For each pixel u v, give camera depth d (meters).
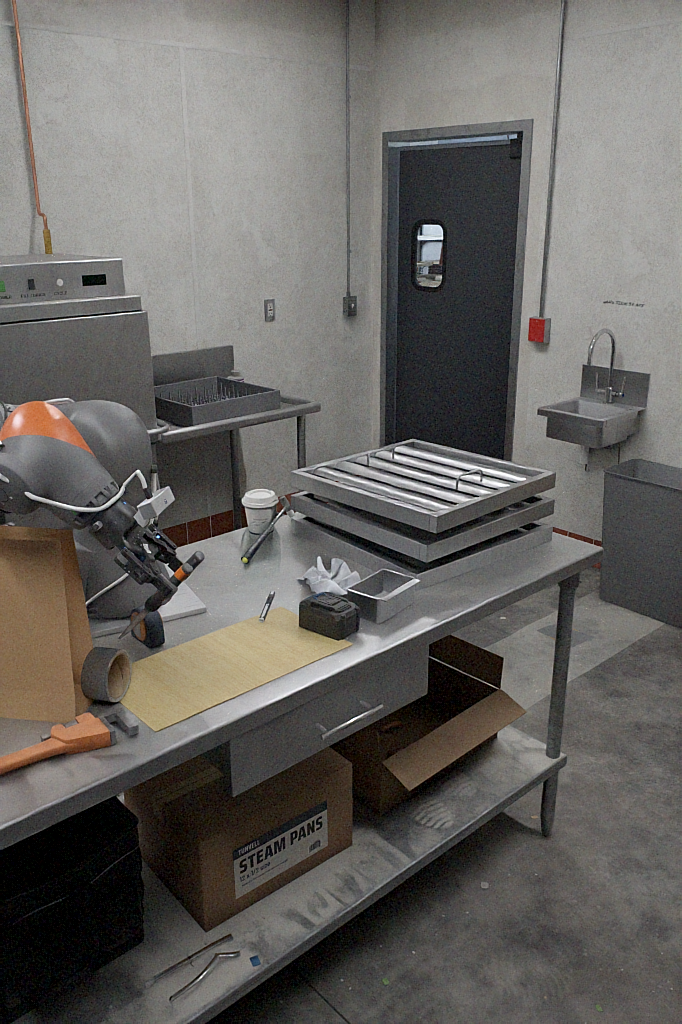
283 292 4.676
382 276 5.017
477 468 2.309
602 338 4.054
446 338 4.869
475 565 2.099
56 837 1.920
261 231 4.484
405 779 2.124
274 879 1.956
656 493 3.659
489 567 2.114
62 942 1.658
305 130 4.512
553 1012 1.980
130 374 3.412
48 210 3.728
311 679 1.623
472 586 2.010
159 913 1.912
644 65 3.615
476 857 2.450
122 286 3.387
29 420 1.296
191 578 2.065
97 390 3.334
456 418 4.958
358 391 5.236
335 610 1.759
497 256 4.502
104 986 1.734
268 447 4.873
